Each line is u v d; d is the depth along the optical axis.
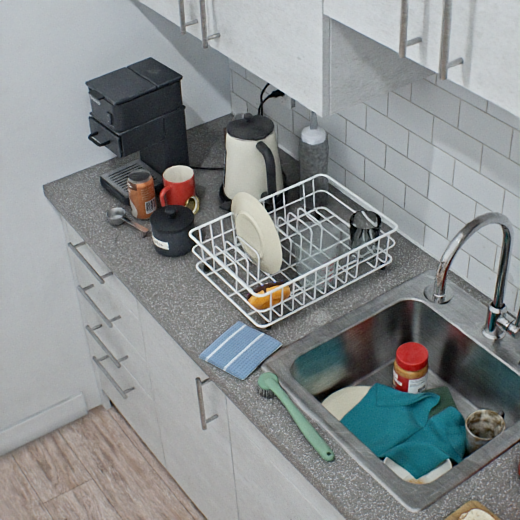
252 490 2.089
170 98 2.313
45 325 2.705
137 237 2.279
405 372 2.010
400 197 2.233
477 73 1.388
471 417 1.891
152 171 2.461
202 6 1.929
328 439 1.747
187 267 2.182
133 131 2.278
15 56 2.247
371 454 1.711
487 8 1.320
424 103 2.031
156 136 2.336
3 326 2.605
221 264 2.004
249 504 2.147
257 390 1.855
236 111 2.757
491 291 2.072
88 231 2.300
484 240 2.030
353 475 1.673
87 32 2.348
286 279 2.144
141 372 2.463
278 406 1.819
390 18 1.509
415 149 2.117
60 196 2.428
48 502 2.663
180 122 2.371
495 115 1.858
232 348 1.942
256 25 1.860
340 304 2.070
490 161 1.921
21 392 2.762
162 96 2.293
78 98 2.424
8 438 2.793
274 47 1.834
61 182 2.483
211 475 2.303
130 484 2.730
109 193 2.438
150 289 2.116
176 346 2.138
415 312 2.097
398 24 1.498
